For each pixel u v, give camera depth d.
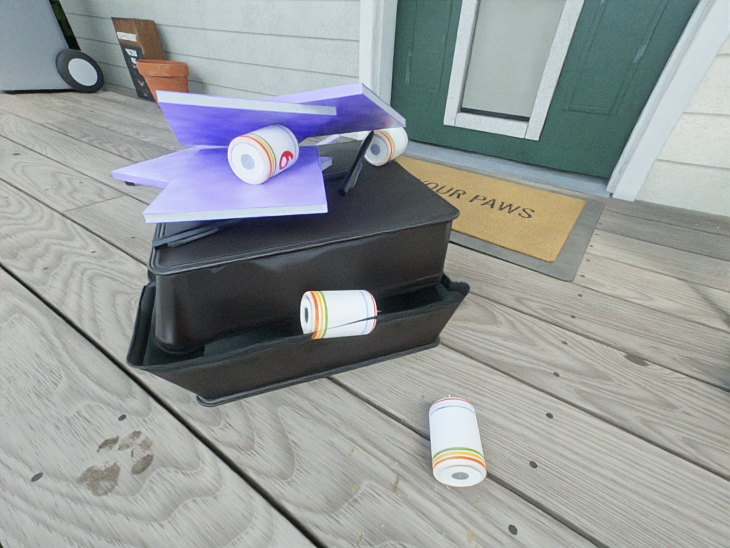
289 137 0.397
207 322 0.362
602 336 0.537
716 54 0.806
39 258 0.644
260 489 0.353
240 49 1.588
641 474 0.369
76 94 1.949
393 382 0.451
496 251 0.730
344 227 0.379
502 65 1.149
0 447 0.366
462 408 0.365
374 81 1.300
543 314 0.574
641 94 0.986
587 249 0.763
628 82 0.988
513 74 1.143
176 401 0.414
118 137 1.317
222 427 0.389
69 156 1.113
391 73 1.336
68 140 1.251
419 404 0.426
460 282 0.455
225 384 0.388
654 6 0.905
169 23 1.767
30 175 0.966
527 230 0.802
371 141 0.515
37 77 1.847
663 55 0.933
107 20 2.039
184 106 0.324
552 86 1.076
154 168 0.450
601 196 1.030
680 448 0.395
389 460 0.367
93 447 0.367
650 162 0.945
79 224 0.770
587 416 0.422
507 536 0.317
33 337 0.487
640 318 0.576
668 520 0.337
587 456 0.381
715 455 0.392
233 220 0.372
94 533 0.308
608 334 0.541
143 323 0.414
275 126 0.394
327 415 0.408
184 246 0.347
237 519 0.318
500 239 0.760
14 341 0.481
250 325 0.384
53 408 0.401
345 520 0.321
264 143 0.358
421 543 0.309
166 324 0.346
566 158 1.154
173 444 0.371
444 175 1.092
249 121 0.388
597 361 0.495
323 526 0.316
